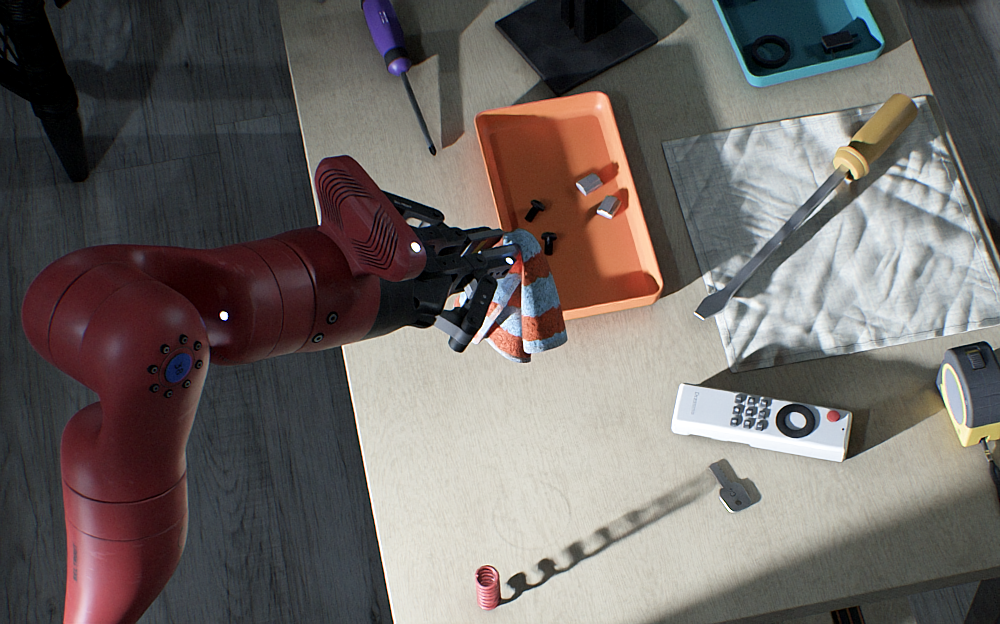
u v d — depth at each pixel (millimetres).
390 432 1681
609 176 1815
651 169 1823
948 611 2403
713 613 1592
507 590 1604
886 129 1800
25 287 2657
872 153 1795
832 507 1641
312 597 2418
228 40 2879
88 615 1144
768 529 1630
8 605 2416
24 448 2529
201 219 2713
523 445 1673
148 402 1044
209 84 2836
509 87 1874
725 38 1903
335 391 2570
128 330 1023
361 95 1870
